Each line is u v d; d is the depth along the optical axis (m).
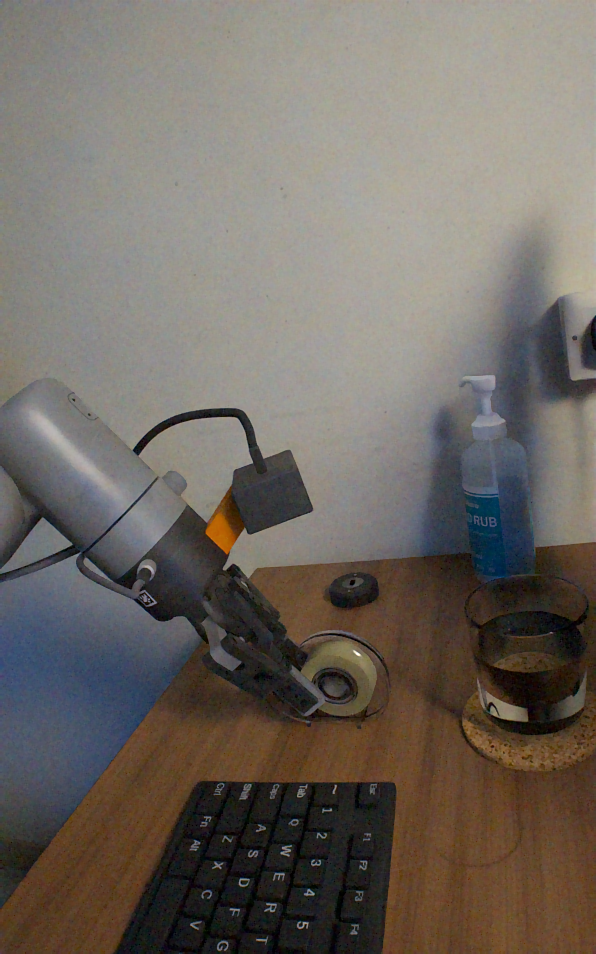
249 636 0.407
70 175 0.684
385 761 0.391
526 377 0.618
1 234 0.733
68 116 0.661
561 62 0.515
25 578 0.907
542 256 0.577
